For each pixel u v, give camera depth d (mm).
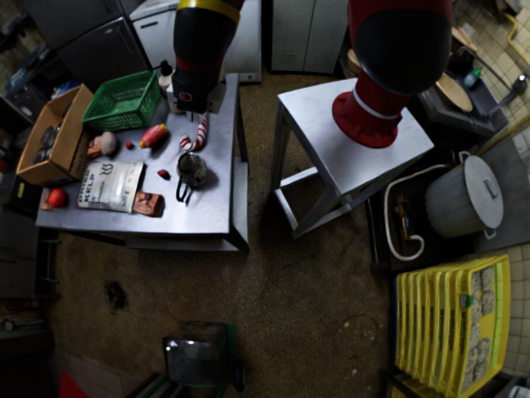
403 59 141
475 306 483
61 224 432
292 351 1004
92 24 703
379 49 149
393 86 186
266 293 1117
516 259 485
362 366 956
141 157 503
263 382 932
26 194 761
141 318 1025
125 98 566
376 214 1188
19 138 1333
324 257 1187
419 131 517
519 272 451
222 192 475
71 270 1076
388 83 186
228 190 476
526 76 286
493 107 563
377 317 1063
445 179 727
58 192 414
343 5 955
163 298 1080
